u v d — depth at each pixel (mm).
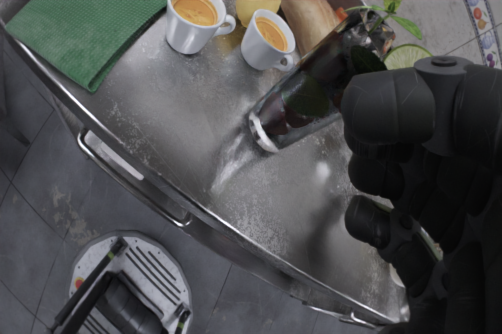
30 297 513
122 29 173
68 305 338
